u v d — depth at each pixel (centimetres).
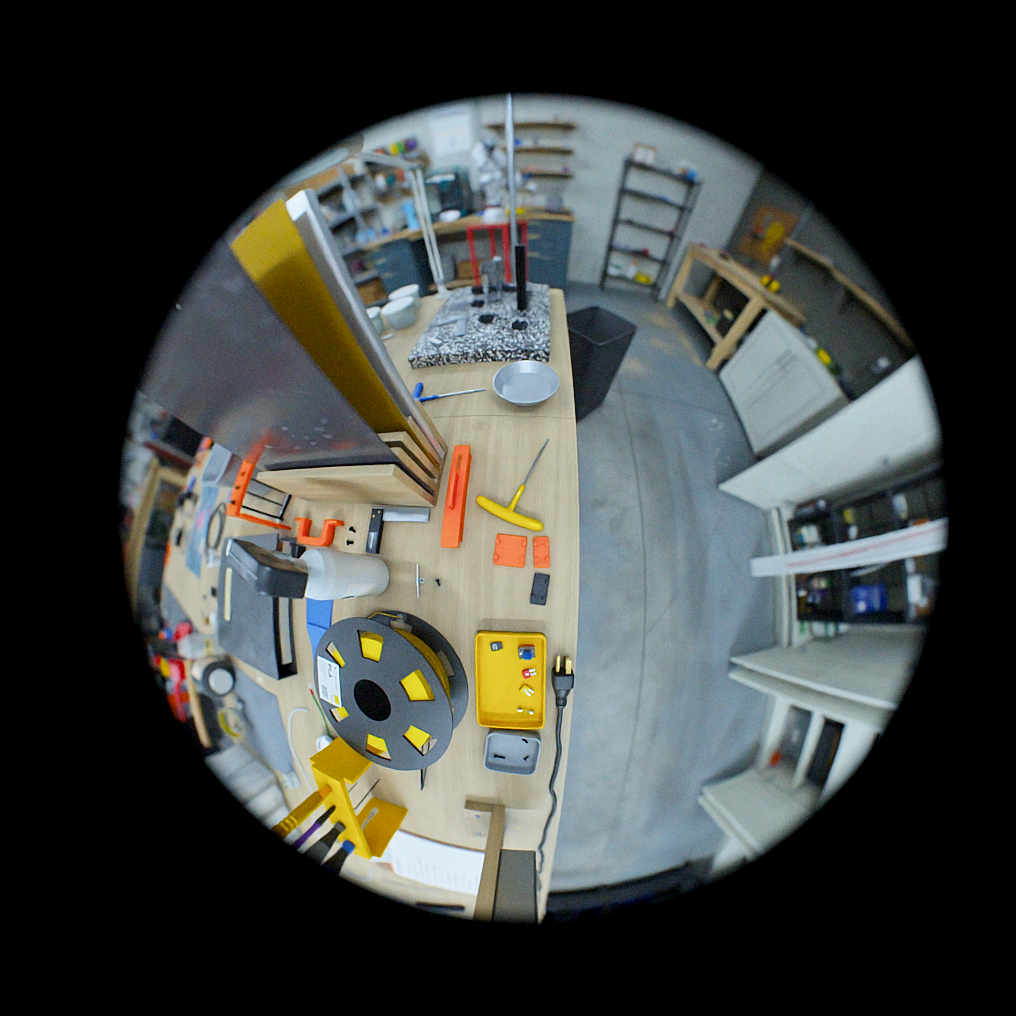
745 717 67.7
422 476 24.4
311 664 20.6
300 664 20.2
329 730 17.1
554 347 39.4
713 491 112.3
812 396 64.1
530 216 99.0
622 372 140.2
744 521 106.5
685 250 127.9
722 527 105.4
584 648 88.1
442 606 24.9
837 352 51.1
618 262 166.6
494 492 29.5
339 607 23.9
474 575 26.2
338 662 16.5
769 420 101.5
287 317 6.8
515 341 35.7
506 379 34.3
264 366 6.5
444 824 13.0
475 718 20.4
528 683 22.0
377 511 27.5
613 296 189.2
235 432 10.9
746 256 86.8
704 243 110.6
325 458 17.9
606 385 107.2
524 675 21.9
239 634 16.6
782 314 75.6
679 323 178.0
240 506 17.5
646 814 50.5
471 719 20.3
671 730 71.4
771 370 89.8
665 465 116.5
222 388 6.1
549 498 29.3
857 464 39.1
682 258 138.7
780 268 62.0
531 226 109.2
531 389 33.5
